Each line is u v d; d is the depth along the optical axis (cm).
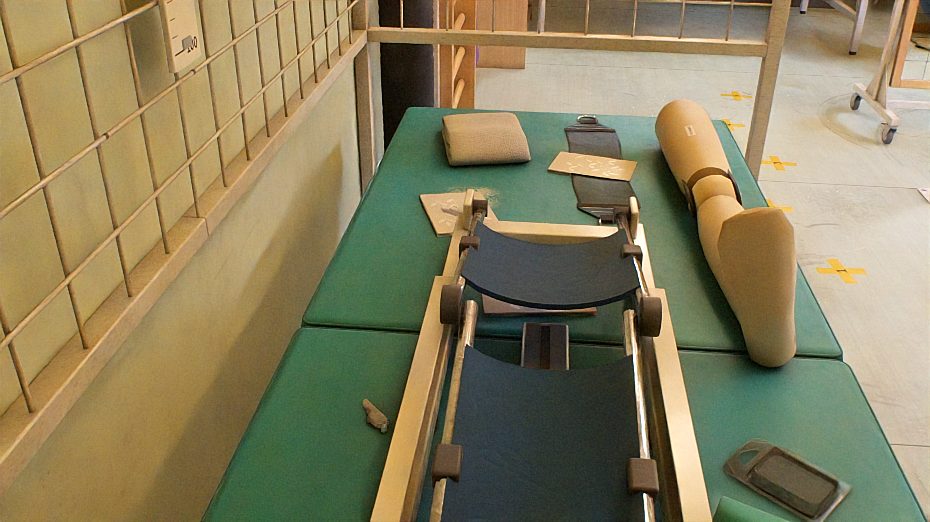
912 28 345.8
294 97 152.7
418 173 161.1
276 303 152.7
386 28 200.0
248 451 91.9
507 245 117.9
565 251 118.5
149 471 104.0
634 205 127.1
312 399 100.1
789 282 99.3
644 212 146.6
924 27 345.1
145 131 92.0
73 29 76.7
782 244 96.4
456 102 340.5
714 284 124.8
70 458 85.4
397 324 115.0
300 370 105.1
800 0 592.1
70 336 84.3
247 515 83.6
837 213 290.7
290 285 160.9
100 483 91.8
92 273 88.0
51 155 79.2
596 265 110.9
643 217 144.9
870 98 367.3
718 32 523.1
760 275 98.4
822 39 511.8
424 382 88.9
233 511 84.0
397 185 156.0
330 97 183.0
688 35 515.0
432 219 142.0
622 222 121.9
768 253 96.8
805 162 332.3
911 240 273.0
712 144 148.7
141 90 96.5
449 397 81.4
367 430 95.2
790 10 584.7
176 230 105.1
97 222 88.5
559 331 108.9
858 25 471.8
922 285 247.0
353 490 86.8
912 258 261.9
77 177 84.0
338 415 97.5
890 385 203.8
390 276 126.2
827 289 244.6
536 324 110.4
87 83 79.3
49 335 80.6
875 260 260.6
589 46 195.1
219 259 123.8
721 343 111.4
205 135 116.0
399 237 137.5
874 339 221.6
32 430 72.2
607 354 108.7
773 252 96.8
